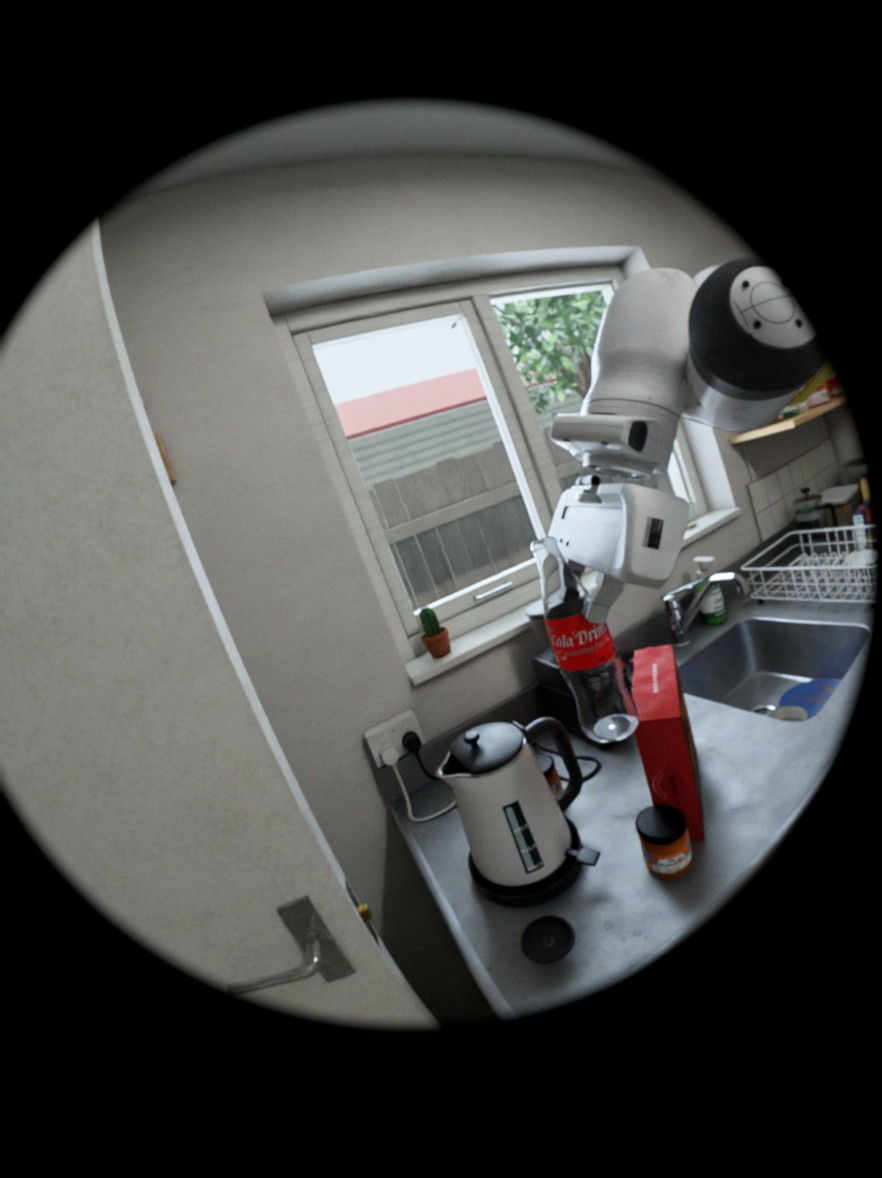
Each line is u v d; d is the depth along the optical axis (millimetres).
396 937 872
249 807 436
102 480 402
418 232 930
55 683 390
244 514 807
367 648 872
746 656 1020
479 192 985
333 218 870
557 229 1054
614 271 1236
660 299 309
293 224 843
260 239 822
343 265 875
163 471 442
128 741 408
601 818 614
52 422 388
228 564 797
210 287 792
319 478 851
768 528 1262
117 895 398
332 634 852
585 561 363
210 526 788
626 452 314
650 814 495
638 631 1066
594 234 1094
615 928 427
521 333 3389
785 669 944
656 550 284
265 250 825
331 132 782
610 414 318
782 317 200
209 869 425
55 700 390
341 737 851
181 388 776
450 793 826
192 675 424
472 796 532
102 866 396
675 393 325
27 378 380
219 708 430
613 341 334
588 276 1201
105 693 403
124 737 407
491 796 520
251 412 815
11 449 378
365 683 869
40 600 387
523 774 529
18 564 382
